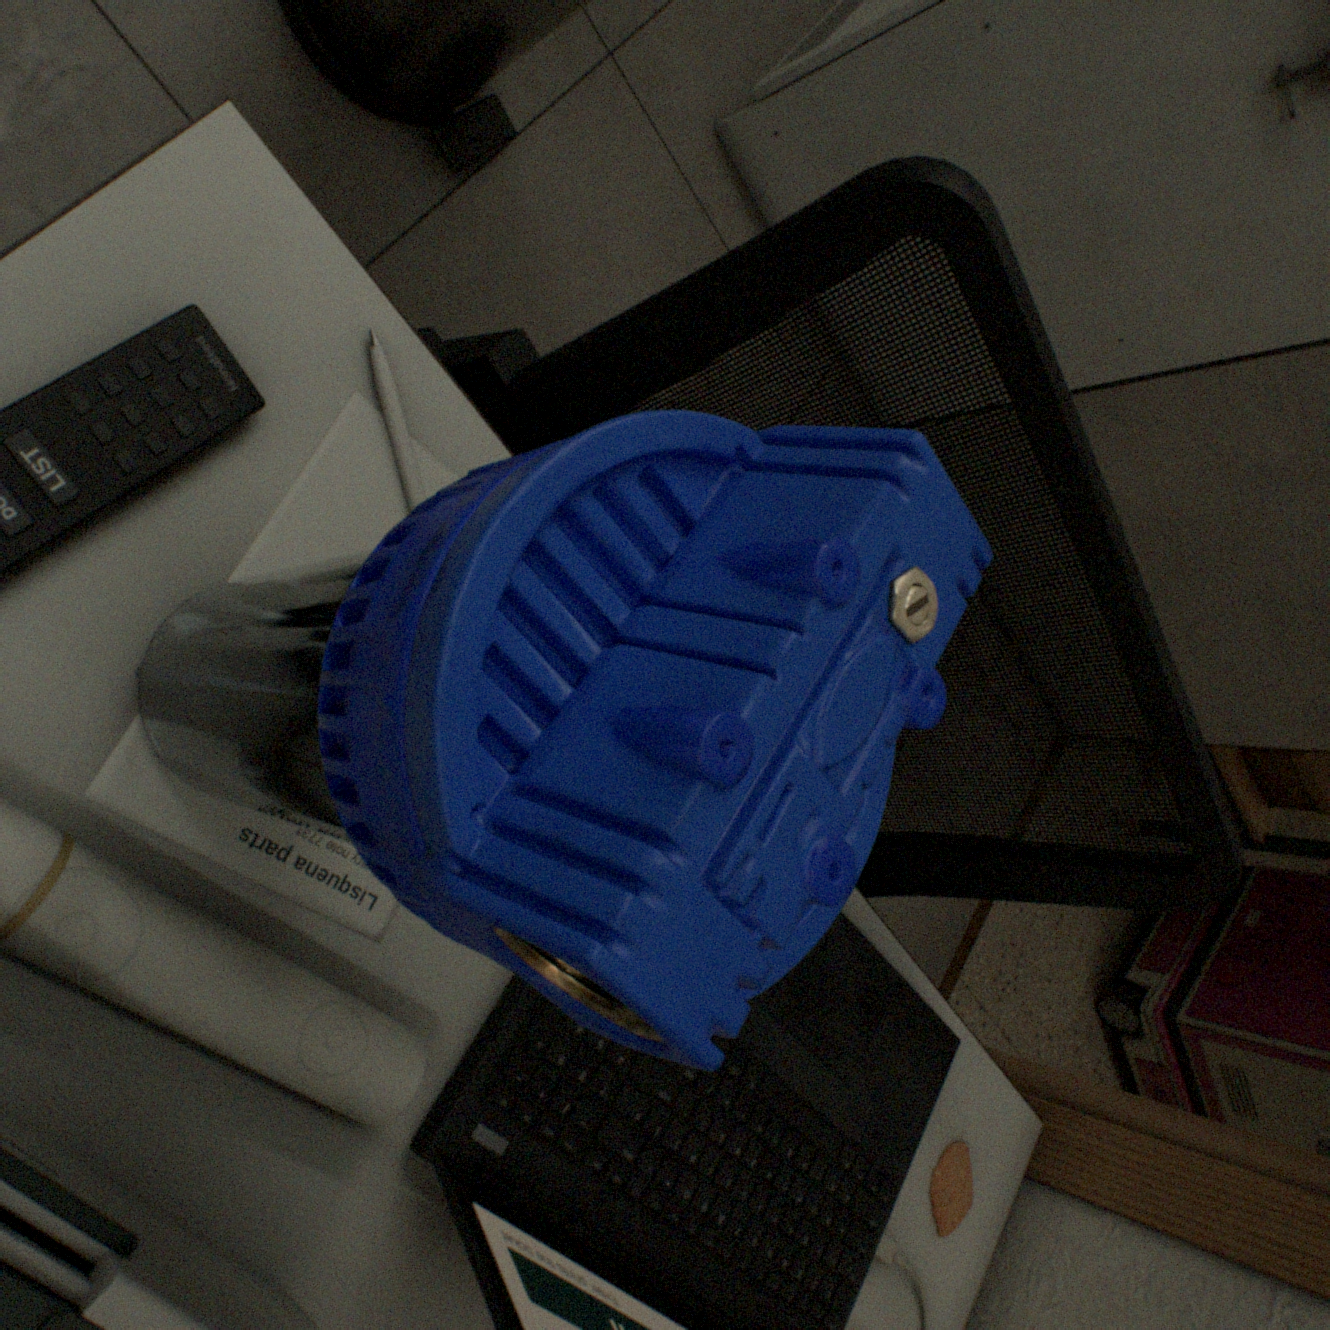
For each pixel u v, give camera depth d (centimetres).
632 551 22.2
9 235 104.4
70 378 40.1
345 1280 48.6
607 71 152.5
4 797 40.0
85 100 108.8
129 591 42.9
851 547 20.4
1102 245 146.1
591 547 22.2
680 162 161.5
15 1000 40.2
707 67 165.2
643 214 156.7
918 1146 73.8
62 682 41.3
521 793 20.3
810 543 20.2
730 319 51.5
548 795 19.7
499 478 21.7
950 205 43.7
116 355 41.1
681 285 51.8
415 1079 46.3
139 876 40.8
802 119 156.5
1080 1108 88.3
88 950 38.1
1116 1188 81.3
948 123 145.1
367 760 21.6
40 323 40.9
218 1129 45.0
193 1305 32.3
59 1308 29.0
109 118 110.3
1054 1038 230.8
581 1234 54.8
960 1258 80.0
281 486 46.9
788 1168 64.9
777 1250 64.3
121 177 42.8
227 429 43.9
